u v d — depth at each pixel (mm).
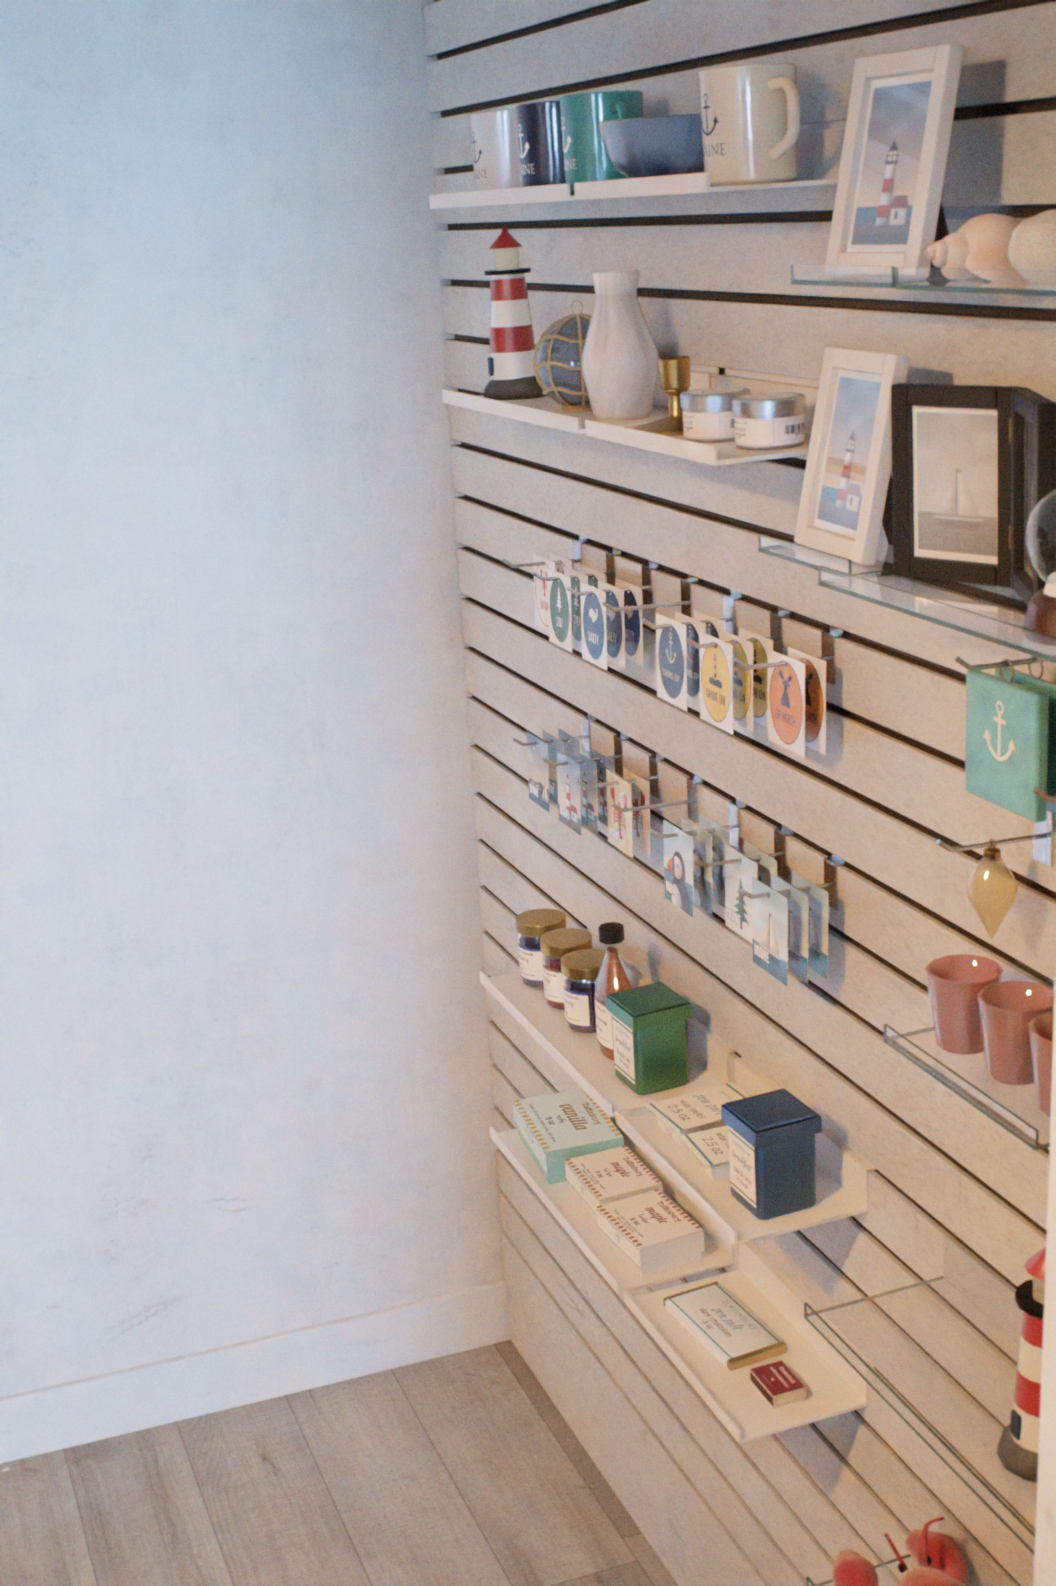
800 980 2048
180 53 2610
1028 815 1483
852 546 1607
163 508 2760
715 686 1962
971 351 1569
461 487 2862
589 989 2397
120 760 2831
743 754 2091
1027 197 1466
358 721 2943
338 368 2796
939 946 1761
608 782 2310
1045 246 1306
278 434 2790
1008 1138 1697
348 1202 3144
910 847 1784
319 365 2785
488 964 3094
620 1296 2733
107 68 2583
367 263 2771
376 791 2981
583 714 2547
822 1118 2041
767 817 2087
